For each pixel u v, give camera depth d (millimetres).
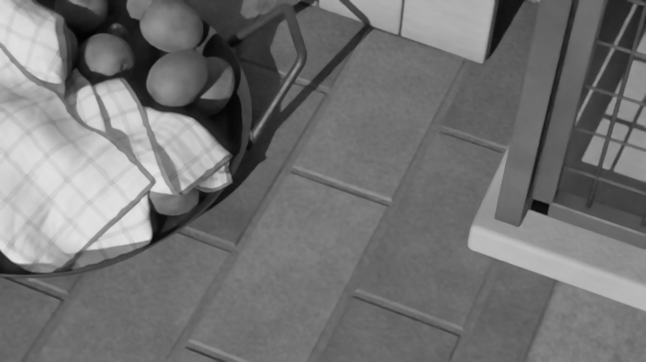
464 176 1361
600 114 1374
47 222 1268
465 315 1253
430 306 1258
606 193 1308
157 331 1228
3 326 1225
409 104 1422
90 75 1390
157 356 1211
